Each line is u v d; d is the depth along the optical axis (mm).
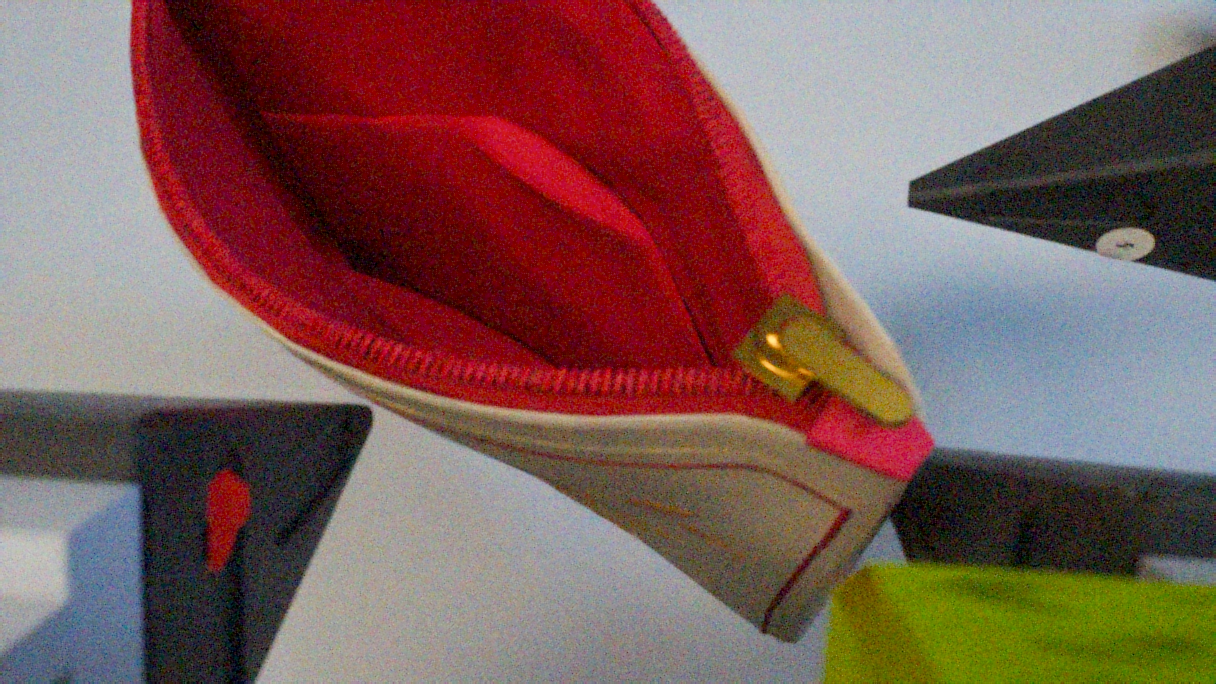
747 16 308
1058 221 151
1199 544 60
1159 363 261
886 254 272
